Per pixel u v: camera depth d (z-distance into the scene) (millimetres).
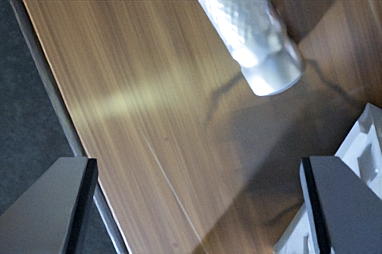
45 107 1390
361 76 323
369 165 283
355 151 311
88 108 357
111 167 371
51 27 341
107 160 369
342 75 325
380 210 128
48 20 339
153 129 356
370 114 314
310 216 134
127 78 346
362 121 324
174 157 361
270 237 373
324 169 142
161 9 327
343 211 129
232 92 339
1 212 1532
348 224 125
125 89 349
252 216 369
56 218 129
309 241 310
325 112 334
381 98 326
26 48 1339
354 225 124
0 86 1387
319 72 326
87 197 138
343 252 117
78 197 137
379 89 324
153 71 342
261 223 370
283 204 362
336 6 311
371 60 319
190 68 337
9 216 130
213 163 359
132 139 361
